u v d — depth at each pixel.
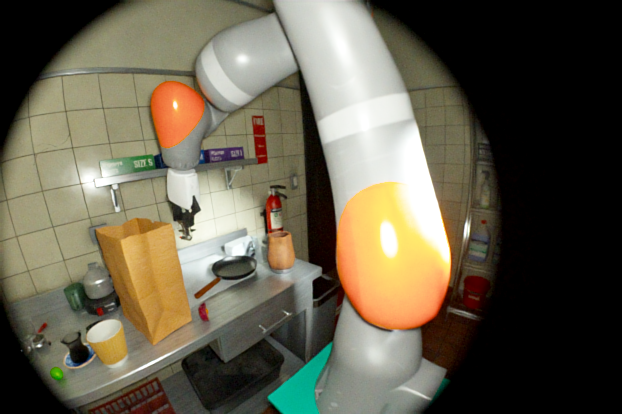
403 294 0.244
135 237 0.599
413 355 0.341
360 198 0.277
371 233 0.264
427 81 1.548
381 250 0.255
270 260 1.004
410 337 0.353
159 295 0.686
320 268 1.023
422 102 1.638
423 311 0.244
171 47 1.018
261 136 1.435
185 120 0.499
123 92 0.938
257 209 1.519
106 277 0.869
